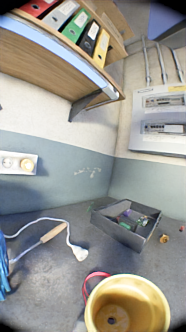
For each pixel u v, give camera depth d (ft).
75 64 0.638
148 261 0.677
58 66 0.711
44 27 0.267
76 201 1.982
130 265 0.651
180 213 1.513
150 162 2.066
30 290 0.307
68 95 1.286
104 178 2.568
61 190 1.682
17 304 0.184
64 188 1.723
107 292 0.281
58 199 1.659
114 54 1.142
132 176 2.355
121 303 0.263
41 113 1.195
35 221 1.075
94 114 1.942
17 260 0.485
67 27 0.378
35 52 0.489
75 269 0.580
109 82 0.925
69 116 1.525
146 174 2.119
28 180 1.239
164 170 1.842
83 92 1.191
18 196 1.148
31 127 1.143
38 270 0.483
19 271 0.411
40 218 1.169
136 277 0.294
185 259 0.590
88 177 2.129
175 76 1.459
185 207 1.461
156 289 0.211
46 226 1.069
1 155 0.825
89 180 2.167
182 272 0.452
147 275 0.519
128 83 2.422
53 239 0.883
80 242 0.927
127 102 2.476
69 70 0.778
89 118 1.866
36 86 1.019
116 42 0.881
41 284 0.379
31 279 0.389
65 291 0.374
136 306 0.211
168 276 0.459
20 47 0.389
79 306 0.283
